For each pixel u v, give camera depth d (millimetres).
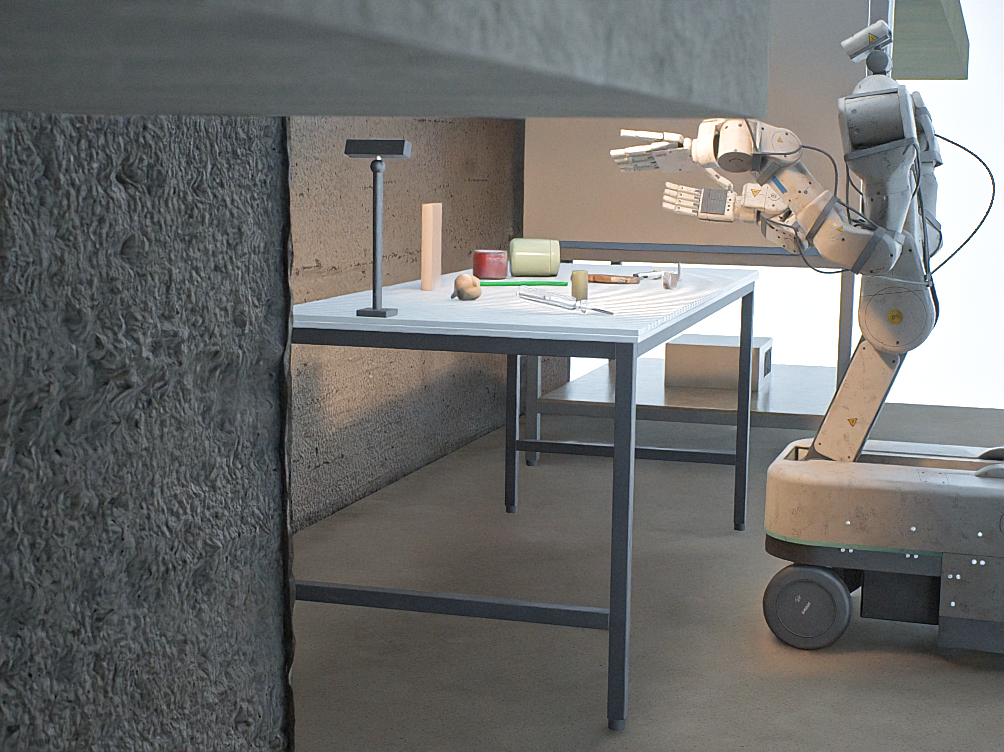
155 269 1791
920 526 3234
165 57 485
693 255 5109
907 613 3398
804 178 3231
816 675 3199
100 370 1691
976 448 3644
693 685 3126
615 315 3003
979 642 3226
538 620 2885
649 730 2874
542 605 2890
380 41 406
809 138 4943
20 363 1550
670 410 5194
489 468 5305
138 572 1809
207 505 1961
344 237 4550
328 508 4553
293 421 4281
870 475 3305
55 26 374
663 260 5139
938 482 3243
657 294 3501
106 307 1699
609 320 2905
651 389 5563
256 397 2074
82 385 1662
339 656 3275
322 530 4383
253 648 2109
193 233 1874
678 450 4477
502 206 5985
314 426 4415
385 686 3092
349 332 2916
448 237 5421
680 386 5644
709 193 3793
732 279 3997
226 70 552
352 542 4251
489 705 2993
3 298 1518
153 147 1771
